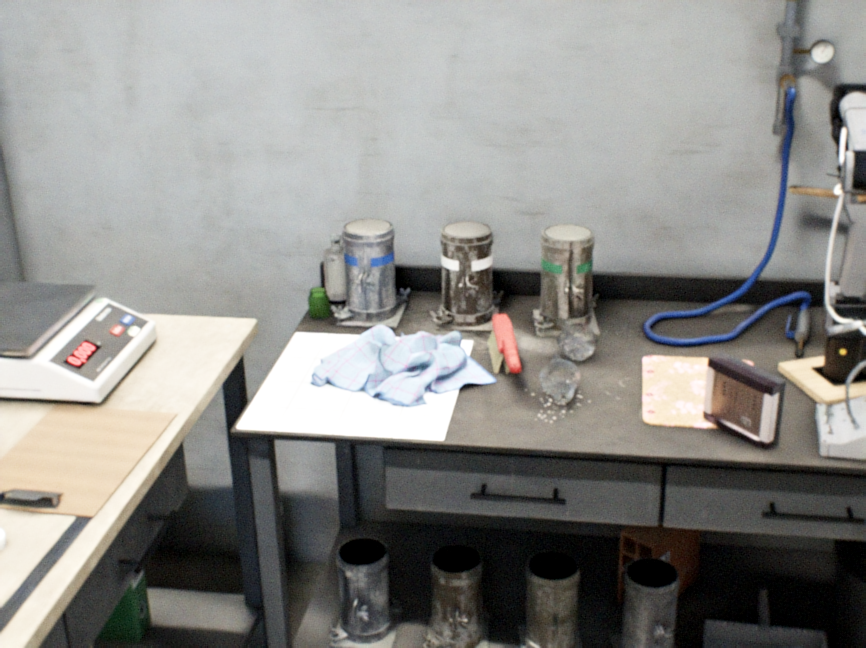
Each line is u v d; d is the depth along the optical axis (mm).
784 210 2571
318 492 3058
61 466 1928
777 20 2416
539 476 2125
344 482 2925
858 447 2002
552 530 2992
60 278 2924
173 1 2598
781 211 2445
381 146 2657
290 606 2980
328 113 2645
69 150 2781
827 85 2452
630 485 2103
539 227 2675
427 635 2579
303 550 3140
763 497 2071
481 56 2541
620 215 2634
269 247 2800
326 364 2349
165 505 2077
